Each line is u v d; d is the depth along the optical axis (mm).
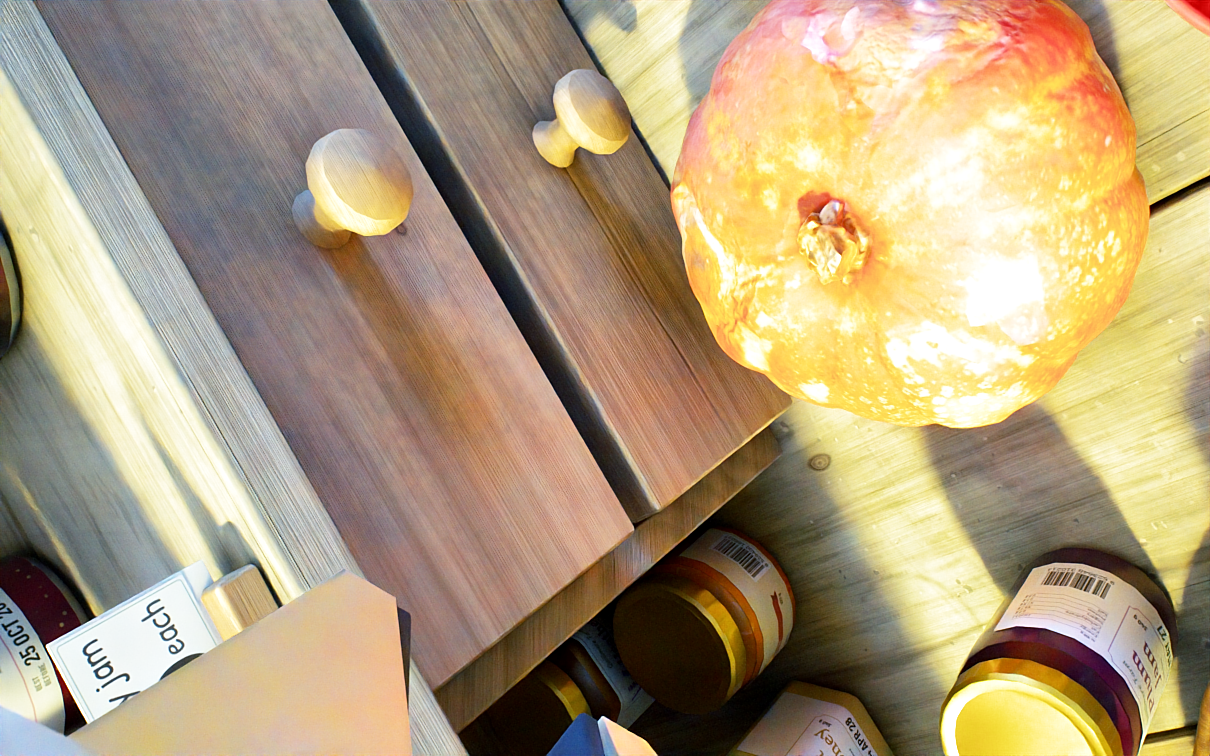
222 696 65
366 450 397
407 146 467
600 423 482
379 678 80
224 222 396
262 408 363
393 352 421
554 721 607
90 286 357
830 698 606
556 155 520
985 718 445
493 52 526
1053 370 427
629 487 484
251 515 348
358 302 420
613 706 613
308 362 396
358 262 427
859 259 420
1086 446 498
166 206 384
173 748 57
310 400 390
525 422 449
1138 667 452
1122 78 444
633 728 720
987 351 413
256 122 422
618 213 539
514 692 618
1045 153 385
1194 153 438
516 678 428
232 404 357
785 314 447
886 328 424
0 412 420
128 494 385
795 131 419
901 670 590
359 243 431
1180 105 436
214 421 351
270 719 66
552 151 519
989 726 445
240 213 402
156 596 338
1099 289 401
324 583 89
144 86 397
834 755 575
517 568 419
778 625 595
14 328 383
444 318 444
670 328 530
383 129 462
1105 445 493
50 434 403
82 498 405
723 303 469
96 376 373
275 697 68
